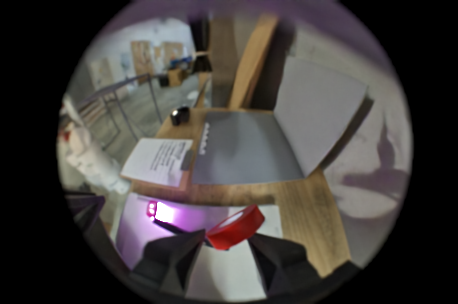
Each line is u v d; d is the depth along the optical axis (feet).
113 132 5.601
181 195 1.000
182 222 0.743
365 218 0.510
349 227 0.659
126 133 5.607
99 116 7.194
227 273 0.494
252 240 0.280
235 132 1.694
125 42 7.640
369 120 0.601
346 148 0.922
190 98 9.191
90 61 3.933
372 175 0.556
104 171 2.189
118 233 0.502
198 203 0.969
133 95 10.965
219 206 0.971
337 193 0.980
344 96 0.616
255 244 0.253
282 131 1.811
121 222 0.583
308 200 1.020
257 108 4.989
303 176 1.220
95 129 5.750
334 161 1.105
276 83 2.839
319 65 0.811
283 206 0.988
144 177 1.045
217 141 1.536
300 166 1.317
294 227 0.828
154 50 15.053
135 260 0.401
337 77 0.638
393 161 0.352
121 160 4.158
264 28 1.843
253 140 1.600
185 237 0.224
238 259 0.580
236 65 4.614
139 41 10.171
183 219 0.762
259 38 2.106
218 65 4.573
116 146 4.741
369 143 0.617
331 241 0.655
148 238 0.576
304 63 1.040
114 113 7.655
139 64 12.593
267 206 0.902
